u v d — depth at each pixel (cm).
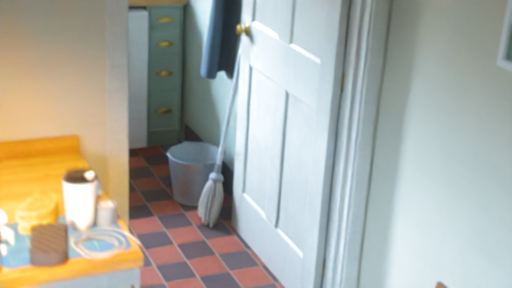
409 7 274.2
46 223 200.1
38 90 242.5
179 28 473.0
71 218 203.2
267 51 347.7
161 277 359.7
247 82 370.4
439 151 267.0
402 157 286.7
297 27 322.3
